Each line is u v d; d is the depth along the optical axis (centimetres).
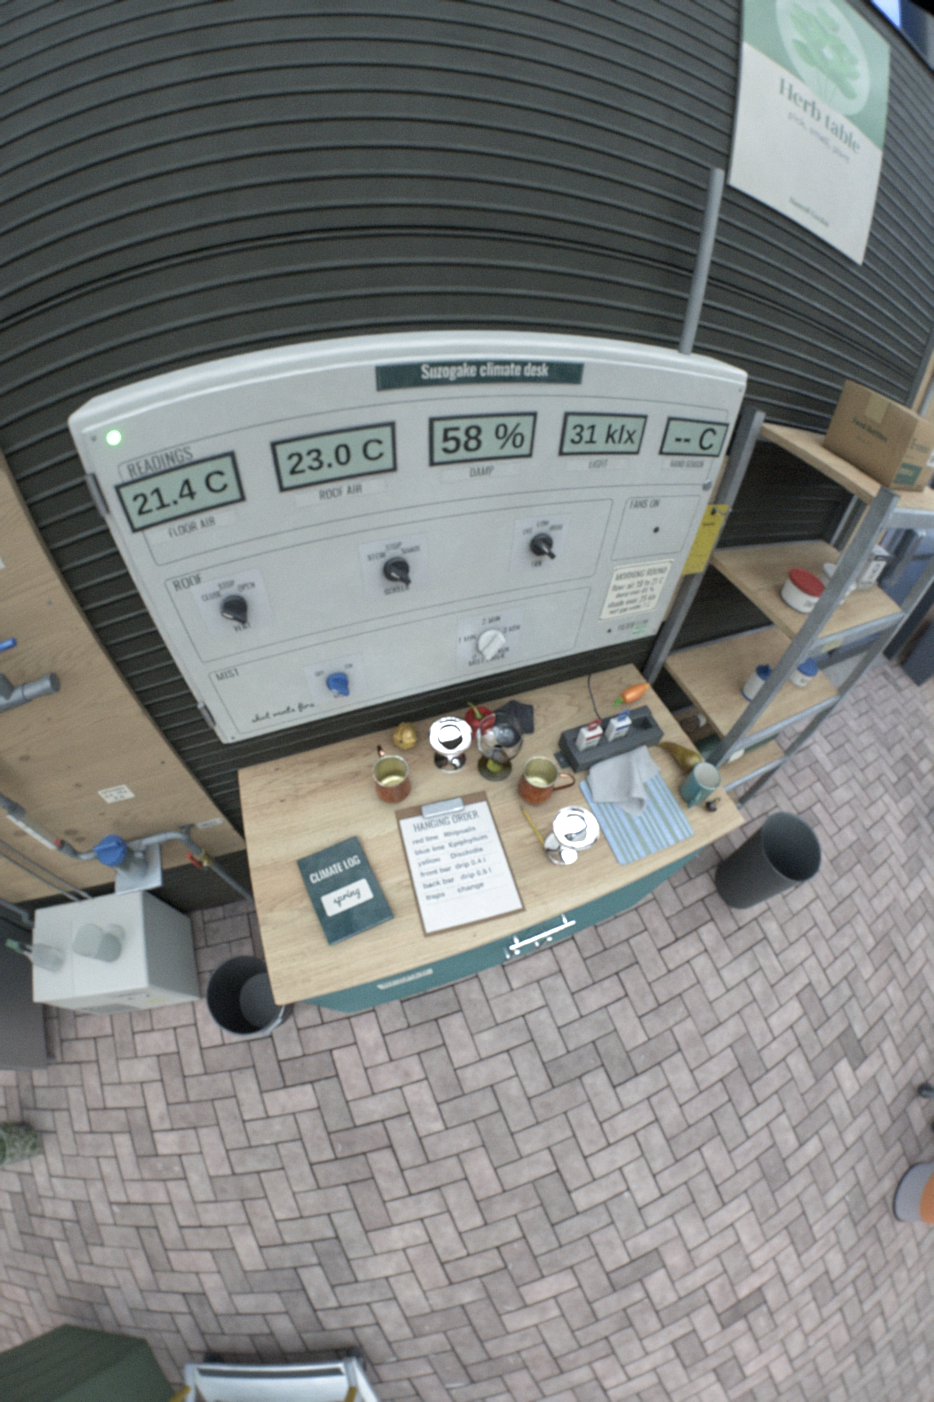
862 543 64.0
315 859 99.5
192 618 64.9
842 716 250.5
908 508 62.0
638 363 56.3
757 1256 79.5
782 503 107.1
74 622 65.9
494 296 52.8
